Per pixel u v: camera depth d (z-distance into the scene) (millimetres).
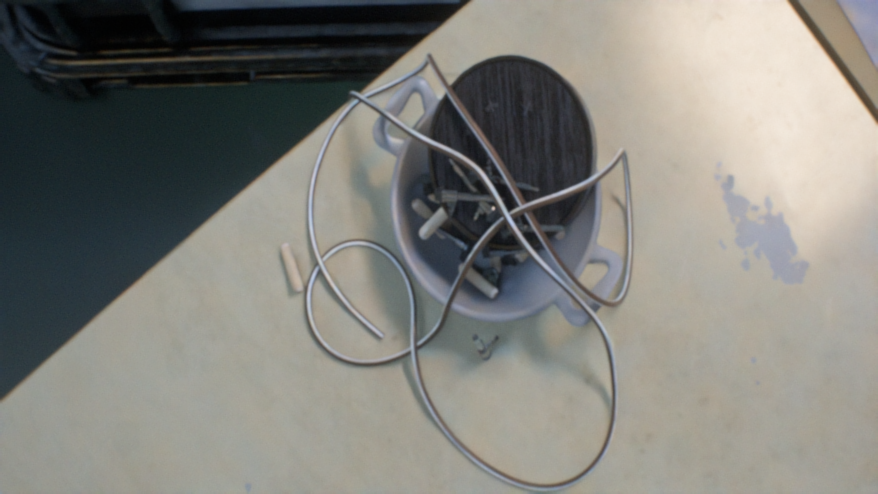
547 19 964
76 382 905
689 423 893
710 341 907
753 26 961
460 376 903
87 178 1737
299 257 924
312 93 1760
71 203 1729
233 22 1678
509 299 887
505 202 844
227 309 916
